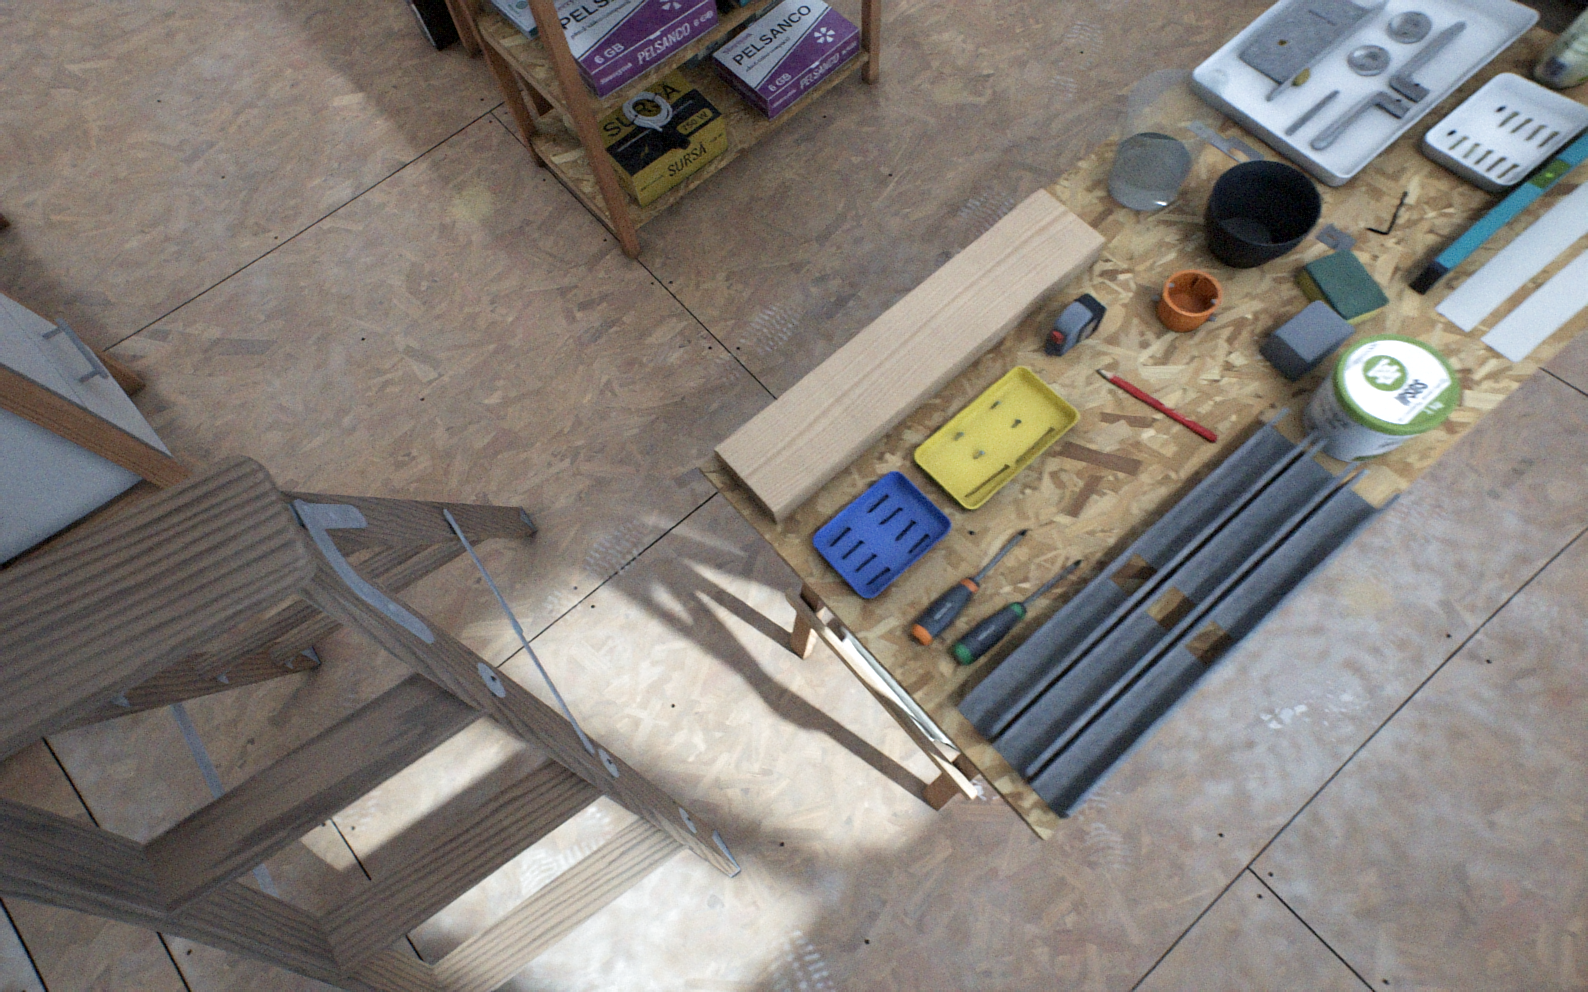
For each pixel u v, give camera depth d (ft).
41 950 5.990
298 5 8.794
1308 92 4.596
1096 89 8.030
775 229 7.685
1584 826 5.813
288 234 7.879
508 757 6.233
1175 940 5.658
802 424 3.936
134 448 6.081
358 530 3.490
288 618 4.730
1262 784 5.950
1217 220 4.043
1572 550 6.405
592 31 6.289
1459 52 4.619
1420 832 5.818
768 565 6.628
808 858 5.912
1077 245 4.189
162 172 8.157
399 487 6.993
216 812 3.479
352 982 4.274
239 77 8.510
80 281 7.780
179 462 7.152
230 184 8.090
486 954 5.103
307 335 7.514
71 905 3.108
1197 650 3.659
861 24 7.706
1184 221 4.380
